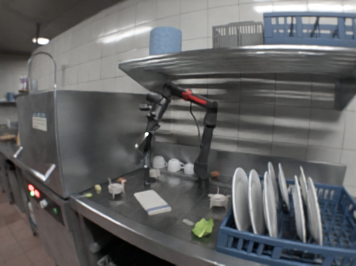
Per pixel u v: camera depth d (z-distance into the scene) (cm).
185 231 62.3
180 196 89.4
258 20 92.5
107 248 102.8
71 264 91.5
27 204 146.1
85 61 171.3
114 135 104.2
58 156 74.7
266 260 43.3
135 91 142.6
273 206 60.1
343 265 32.5
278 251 41.5
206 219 69.8
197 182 106.6
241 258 47.0
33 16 213.2
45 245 114.0
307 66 70.5
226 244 49.2
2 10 173.7
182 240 55.2
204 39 110.5
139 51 136.4
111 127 101.6
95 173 94.0
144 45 133.4
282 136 95.7
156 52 95.2
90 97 87.2
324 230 53.0
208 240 57.2
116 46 147.9
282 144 96.2
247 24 67.4
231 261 45.0
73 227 81.9
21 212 185.1
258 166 101.5
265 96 97.8
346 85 68.9
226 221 52.5
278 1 84.6
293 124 91.9
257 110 101.1
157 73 118.3
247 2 93.4
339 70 63.7
